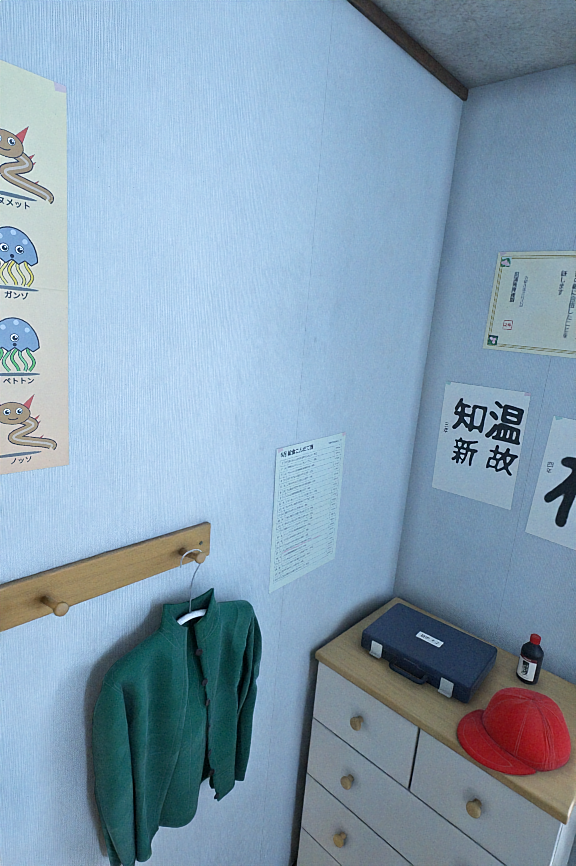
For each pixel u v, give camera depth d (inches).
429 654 51.69
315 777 56.53
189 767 39.72
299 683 54.77
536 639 50.63
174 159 30.76
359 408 51.71
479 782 42.59
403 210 49.82
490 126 51.94
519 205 50.96
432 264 56.24
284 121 36.40
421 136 49.34
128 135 28.40
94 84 26.51
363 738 50.93
